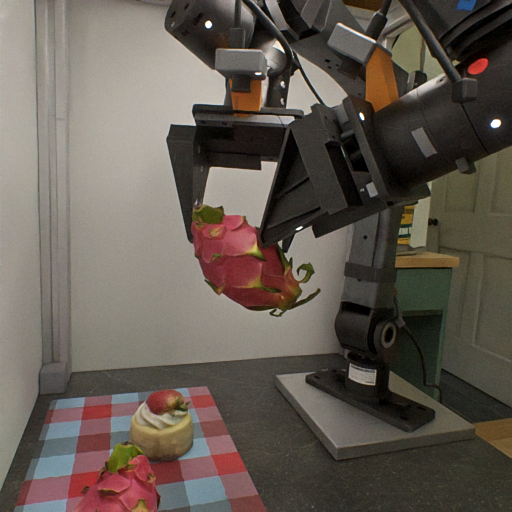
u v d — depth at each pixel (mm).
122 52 680
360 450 523
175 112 718
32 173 593
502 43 242
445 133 258
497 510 444
